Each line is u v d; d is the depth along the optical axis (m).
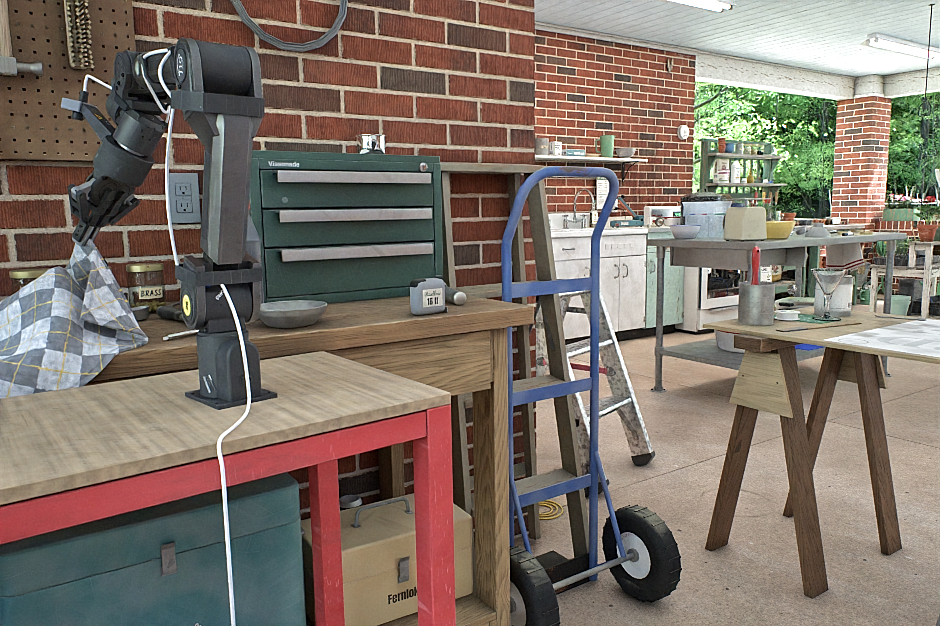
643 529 1.894
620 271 5.561
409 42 1.931
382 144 1.708
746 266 3.772
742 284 2.078
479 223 2.119
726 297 6.075
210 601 1.286
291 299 1.518
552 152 5.668
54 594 1.142
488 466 1.530
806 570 1.952
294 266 1.514
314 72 1.789
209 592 1.284
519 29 2.126
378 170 1.600
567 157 5.649
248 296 0.899
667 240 3.949
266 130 1.736
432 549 0.923
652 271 5.736
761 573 2.085
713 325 2.079
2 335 1.034
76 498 0.657
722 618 1.861
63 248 1.521
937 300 6.050
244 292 0.897
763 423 3.521
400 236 1.649
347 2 1.784
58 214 1.510
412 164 1.647
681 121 6.642
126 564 1.199
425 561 0.936
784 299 4.526
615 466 2.969
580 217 6.014
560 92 5.800
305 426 0.793
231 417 0.820
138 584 1.213
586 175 1.729
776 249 3.978
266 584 1.343
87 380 1.003
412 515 1.614
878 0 5.139
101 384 0.991
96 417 0.829
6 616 1.114
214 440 0.737
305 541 1.509
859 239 4.024
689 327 6.018
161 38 1.588
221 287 0.866
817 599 1.943
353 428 0.834
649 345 5.559
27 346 0.990
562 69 5.783
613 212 6.274
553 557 2.190
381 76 1.892
